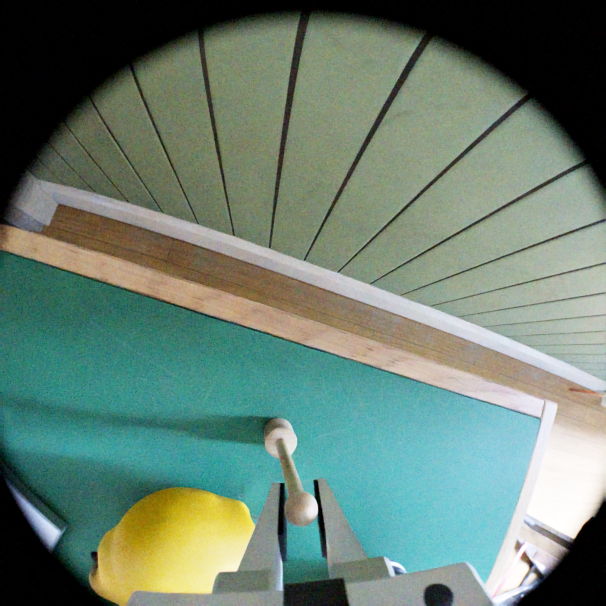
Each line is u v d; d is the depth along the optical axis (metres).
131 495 0.187
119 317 0.189
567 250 0.374
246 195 0.523
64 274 0.183
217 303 0.201
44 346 0.179
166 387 0.194
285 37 0.212
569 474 1.113
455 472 0.230
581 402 1.128
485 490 0.236
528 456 0.245
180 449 0.194
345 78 0.244
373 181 0.384
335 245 0.627
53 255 0.182
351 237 0.568
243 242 0.763
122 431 0.188
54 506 0.176
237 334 0.203
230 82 0.279
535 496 1.074
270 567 0.079
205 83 0.286
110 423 0.186
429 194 0.374
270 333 0.208
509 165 0.278
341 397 0.215
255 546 0.088
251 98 0.296
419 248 0.528
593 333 0.613
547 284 0.489
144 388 0.191
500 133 0.245
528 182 0.290
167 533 0.130
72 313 0.183
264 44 0.224
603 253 0.341
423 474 0.225
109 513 0.184
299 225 0.584
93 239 0.814
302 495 0.102
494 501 0.237
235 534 0.146
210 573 0.126
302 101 0.285
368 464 0.217
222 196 0.550
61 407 0.180
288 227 0.608
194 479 0.195
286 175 0.429
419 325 0.991
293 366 0.209
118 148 0.456
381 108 0.267
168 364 0.194
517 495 0.242
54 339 0.181
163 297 0.195
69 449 0.180
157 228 0.810
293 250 0.729
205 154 0.425
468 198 0.355
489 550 0.236
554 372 1.072
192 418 0.196
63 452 0.180
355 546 0.085
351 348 0.218
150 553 0.122
